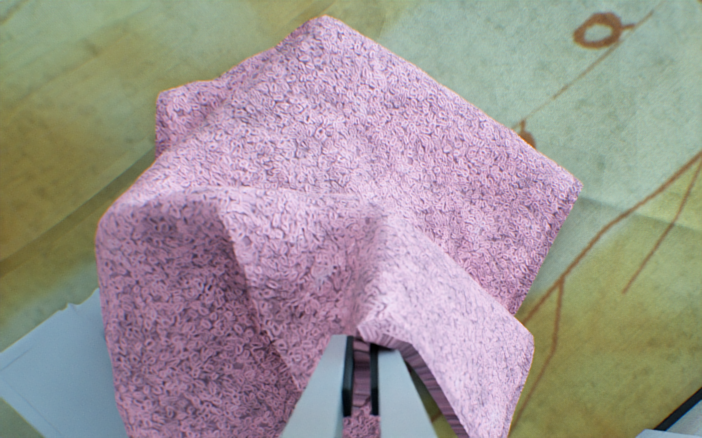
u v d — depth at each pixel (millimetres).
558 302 242
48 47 219
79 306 196
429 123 222
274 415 198
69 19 220
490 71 244
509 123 244
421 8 241
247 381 189
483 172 230
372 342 137
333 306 168
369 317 139
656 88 254
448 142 225
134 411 179
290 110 203
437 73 240
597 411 241
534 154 235
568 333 241
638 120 252
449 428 231
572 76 249
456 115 225
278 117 201
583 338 242
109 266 173
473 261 229
